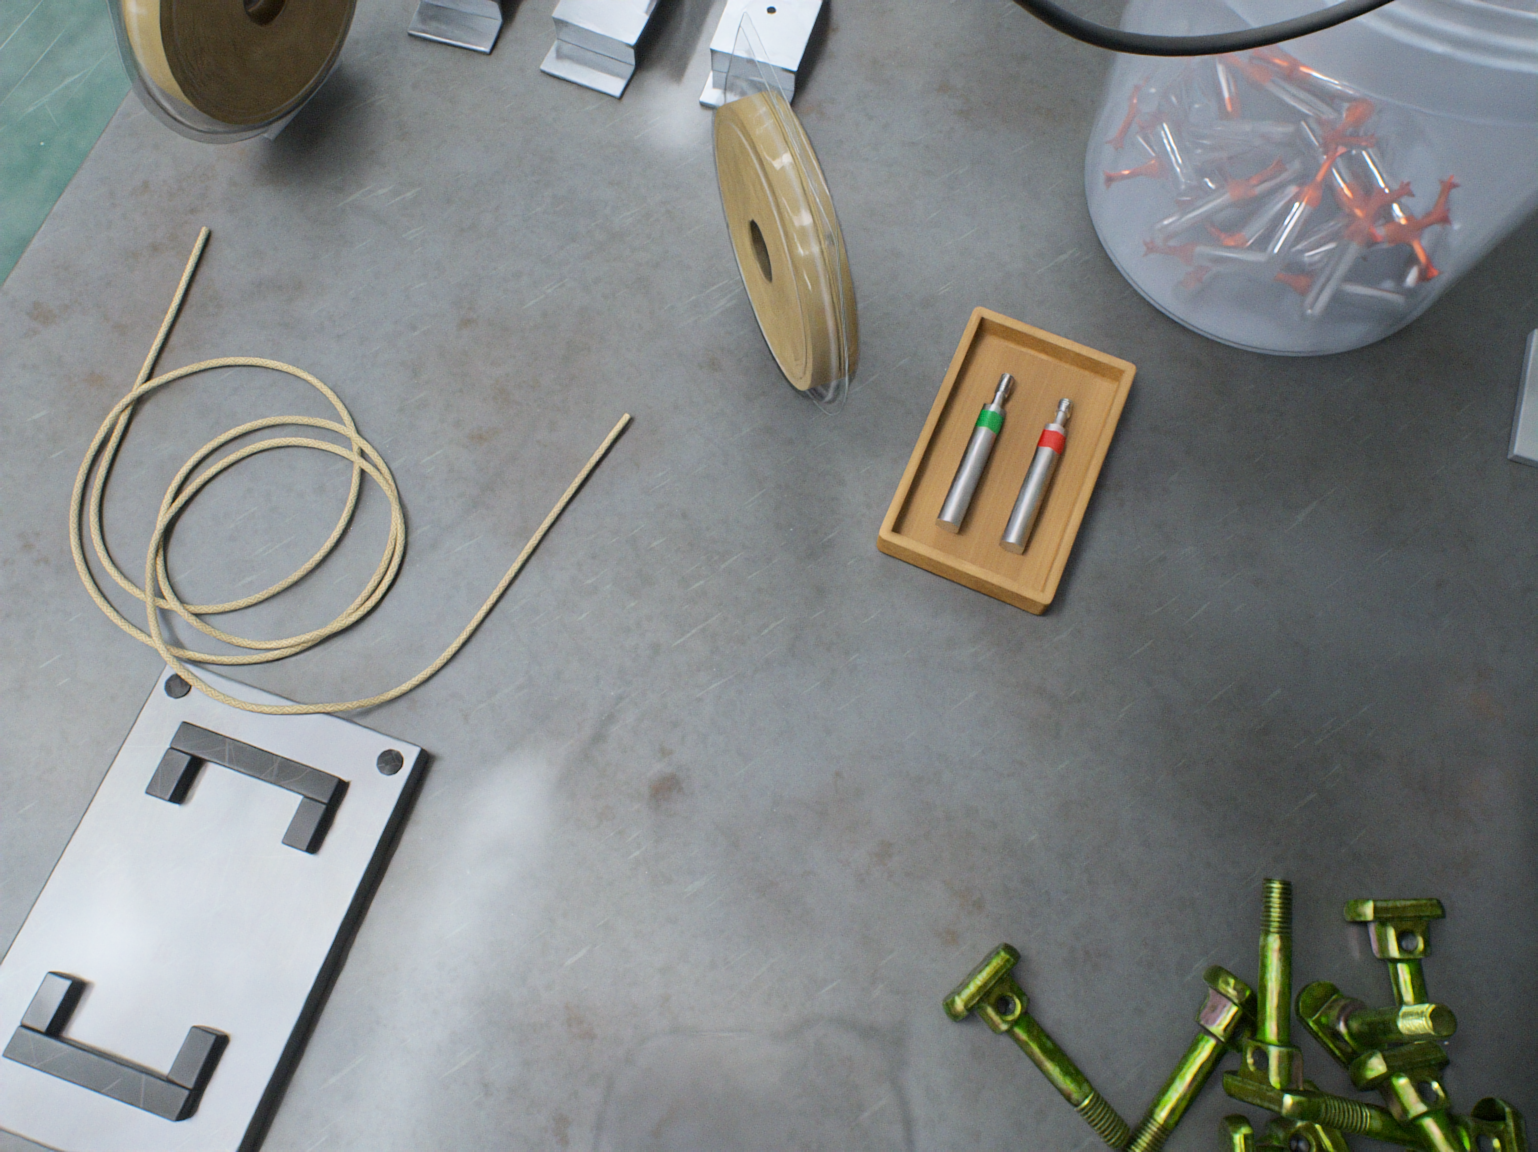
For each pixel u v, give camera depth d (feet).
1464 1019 1.450
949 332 1.751
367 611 1.588
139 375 1.698
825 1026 1.436
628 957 1.458
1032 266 1.789
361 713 1.553
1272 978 1.351
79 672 1.567
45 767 1.526
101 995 1.402
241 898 1.438
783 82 1.869
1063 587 1.623
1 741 1.537
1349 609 1.618
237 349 1.726
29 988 1.404
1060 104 1.888
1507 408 1.720
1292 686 1.581
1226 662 1.591
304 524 1.639
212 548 1.625
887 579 1.623
